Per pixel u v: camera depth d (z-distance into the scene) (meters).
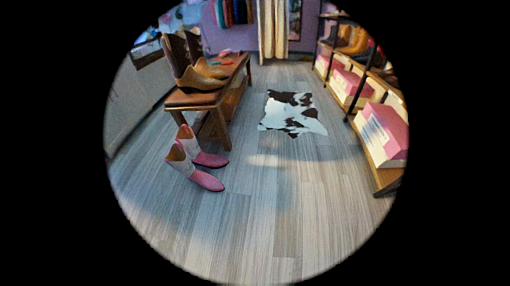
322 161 0.849
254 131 1.094
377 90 0.934
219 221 0.625
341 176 0.753
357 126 0.919
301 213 0.631
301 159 0.876
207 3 2.202
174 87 1.943
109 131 0.879
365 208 0.580
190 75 0.604
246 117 1.231
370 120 0.757
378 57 0.730
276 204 0.680
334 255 0.446
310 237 0.534
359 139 0.857
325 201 0.659
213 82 0.640
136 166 0.885
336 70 1.250
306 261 0.452
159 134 1.153
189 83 0.629
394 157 0.534
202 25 2.638
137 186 0.756
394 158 0.541
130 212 0.610
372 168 0.676
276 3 1.444
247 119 1.209
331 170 0.794
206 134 0.880
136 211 0.622
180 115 0.772
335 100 1.387
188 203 0.694
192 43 0.607
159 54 1.395
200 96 0.646
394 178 0.577
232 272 0.437
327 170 0.797
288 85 1.671
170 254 0.473
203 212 0.659
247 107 1.347
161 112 1.447
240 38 2.892
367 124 0.781
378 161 0.641
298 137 1.019
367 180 0.701
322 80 1.795
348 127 1.064
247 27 2.663
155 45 2.964
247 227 0.601
